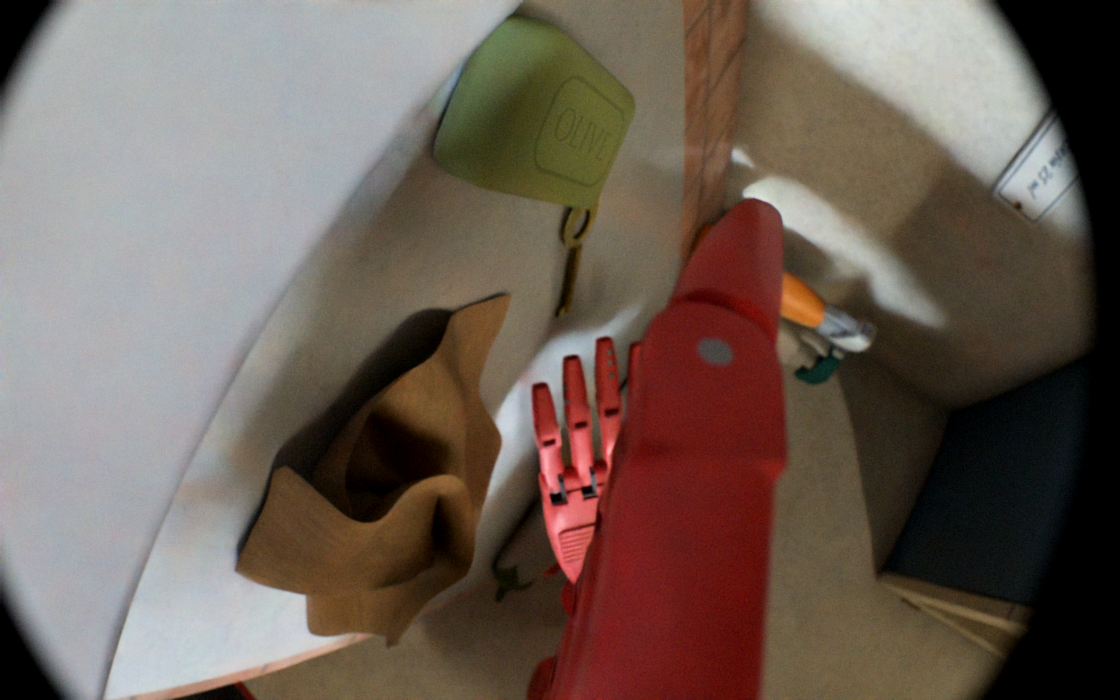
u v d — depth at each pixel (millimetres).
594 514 322
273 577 160
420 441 202
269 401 150
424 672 764
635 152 299
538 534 542
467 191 184
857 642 605
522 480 474
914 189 391
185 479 129
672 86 294
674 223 469
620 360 567
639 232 387
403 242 169
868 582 632
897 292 548
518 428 380
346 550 157
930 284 482
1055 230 263
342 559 159
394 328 190
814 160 472
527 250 248
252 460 154
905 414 689
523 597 769
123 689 126
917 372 657
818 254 616
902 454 674
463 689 742
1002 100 228
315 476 180
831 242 573
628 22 209
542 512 550
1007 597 289
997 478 425
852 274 594
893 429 690
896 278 527
